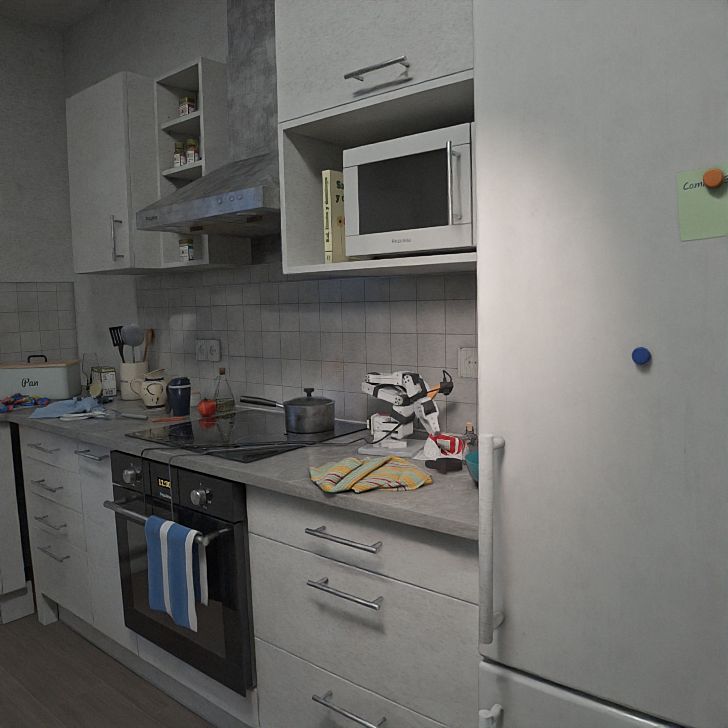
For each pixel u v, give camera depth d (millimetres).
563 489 928
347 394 2075
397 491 1307
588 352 886
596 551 904
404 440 1722
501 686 1027
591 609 916
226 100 2194
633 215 829
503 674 1024
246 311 2357
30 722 1876
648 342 832
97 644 2324
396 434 1654
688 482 815
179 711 1941
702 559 811
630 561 873
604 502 890
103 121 2292
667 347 817
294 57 1534
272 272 2248
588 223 868
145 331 2811
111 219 2232
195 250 2454
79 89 3028
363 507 1261
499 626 1019
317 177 1692
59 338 3162
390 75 1360
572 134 870
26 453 2416
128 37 2719
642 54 800
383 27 1359
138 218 1929
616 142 833
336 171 1624
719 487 791
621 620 888
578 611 929
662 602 849
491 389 990
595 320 875
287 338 2230
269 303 2273
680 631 836
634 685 883
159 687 2059
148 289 2763
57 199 3126
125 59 2747
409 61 1325
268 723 1596
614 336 861
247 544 1600
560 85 873
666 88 786
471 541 1153
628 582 877
